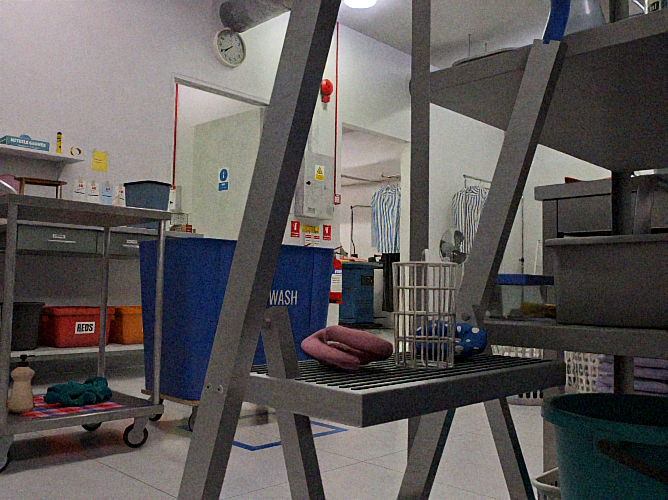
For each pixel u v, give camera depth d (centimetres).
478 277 85.8
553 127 115.9
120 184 423.3
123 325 372.5
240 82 498.6
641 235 79.1
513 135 83.4
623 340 74.3
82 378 362.5
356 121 595.2
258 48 512.9
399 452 209.9
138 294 430.0
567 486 86.9
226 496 162.6
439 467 192.9
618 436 77.4
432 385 56.7
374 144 947.4
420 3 98.9
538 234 751.8
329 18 53.9
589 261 84.5
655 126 113.9
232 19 478.9
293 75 54.8
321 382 54.8
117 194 421.5
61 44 398.3
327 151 565.9
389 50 634.4
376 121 616.1
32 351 326.4
